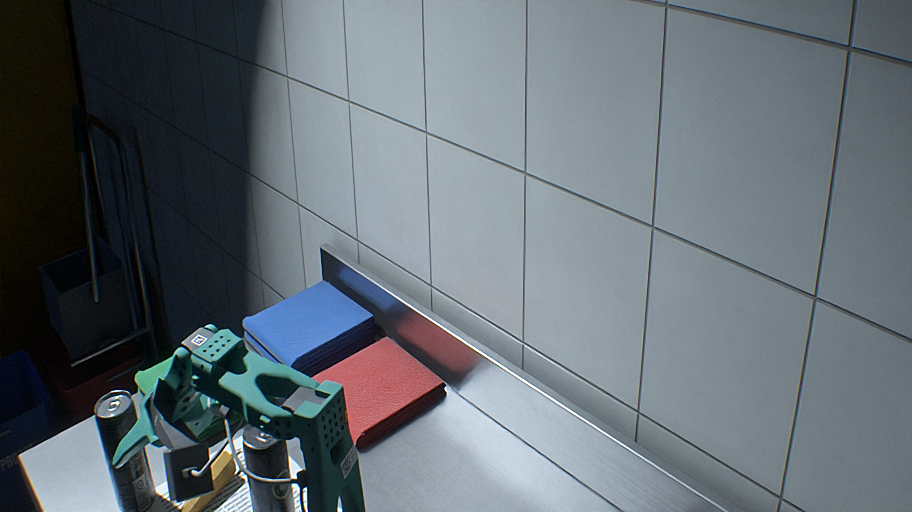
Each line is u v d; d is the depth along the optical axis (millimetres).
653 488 917
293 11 1324
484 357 1103
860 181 671
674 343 883
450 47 1045
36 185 2421
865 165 664
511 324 1093
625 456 940
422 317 1195
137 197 2249
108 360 2534
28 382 2334
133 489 951
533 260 1027
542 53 925
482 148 1047
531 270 1035
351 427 1082
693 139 797
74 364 2128
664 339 893
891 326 680
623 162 875
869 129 653
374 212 1285
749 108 740
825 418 756
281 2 1347
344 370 1192
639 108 839
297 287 1569
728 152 770
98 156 2484
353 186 1314
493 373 1096
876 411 711
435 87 1089
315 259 1481
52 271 2276
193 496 730
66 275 2312
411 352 1243
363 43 1192
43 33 2321
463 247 1131
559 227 976
